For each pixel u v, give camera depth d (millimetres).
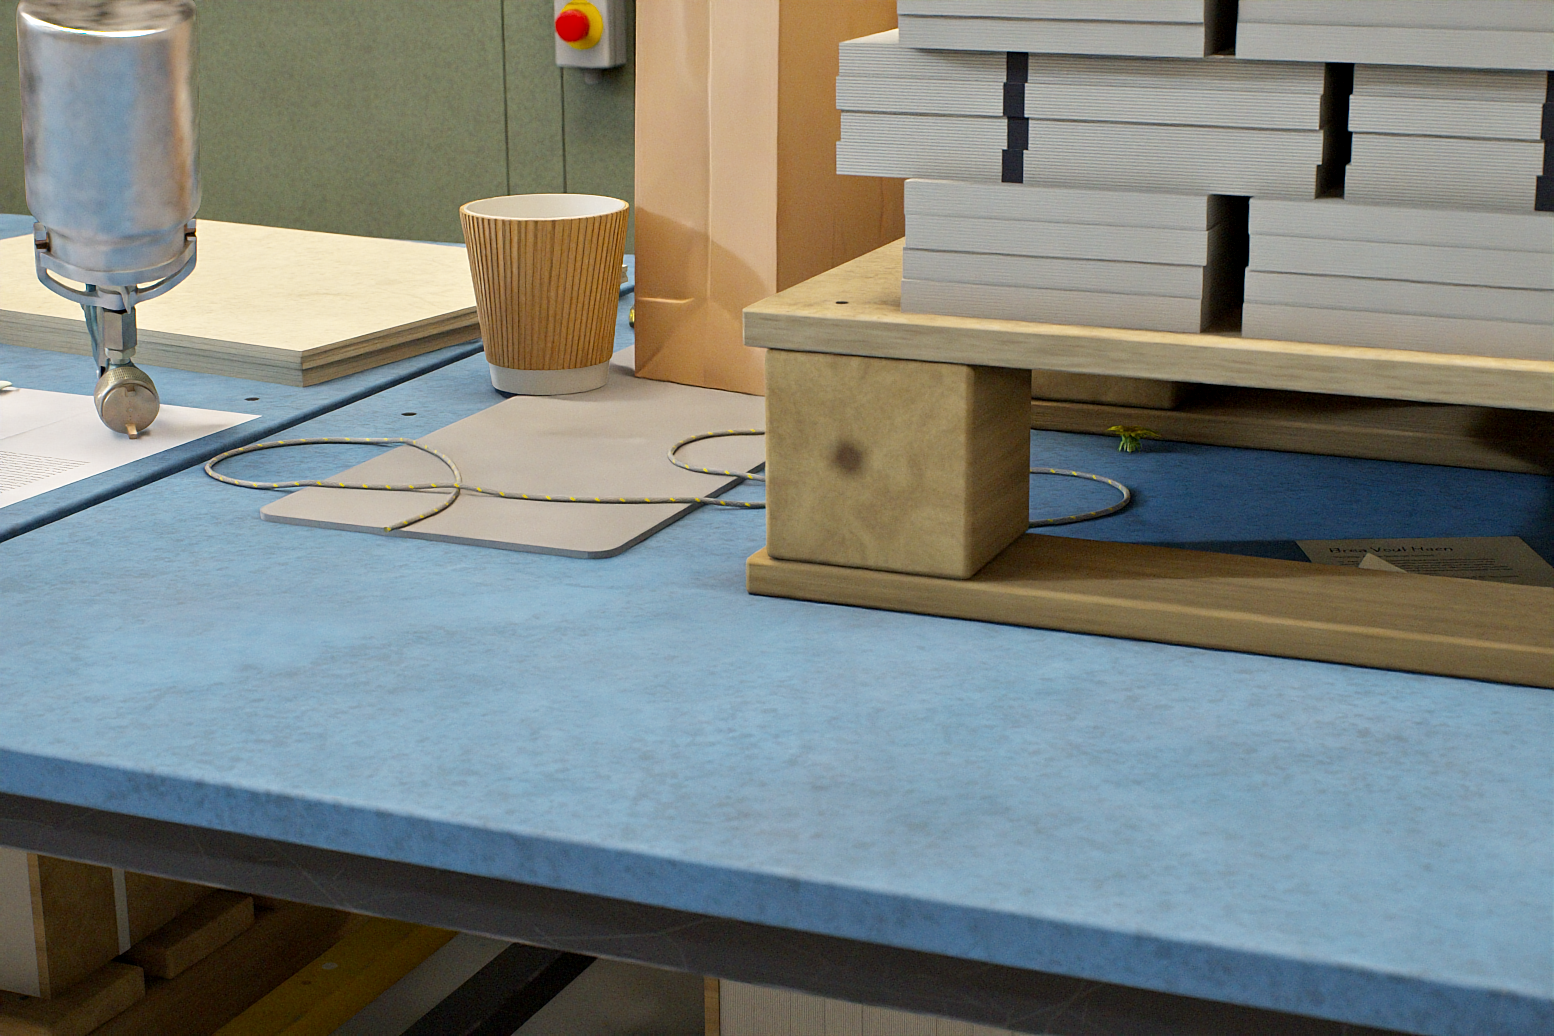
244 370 1669
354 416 1568
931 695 1079
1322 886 888
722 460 1442
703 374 1614
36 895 1749
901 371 1157
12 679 1107
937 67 1143
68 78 1389
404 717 1058
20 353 1754
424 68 3324
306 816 981
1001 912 876
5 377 1682
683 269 1611
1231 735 1030
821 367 1171
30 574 1256
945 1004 927
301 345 1653
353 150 3395
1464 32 1041
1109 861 911
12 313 1774
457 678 1104
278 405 1598
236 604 1207
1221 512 1346
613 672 1110
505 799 971
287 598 1215
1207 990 853
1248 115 1094
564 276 1571
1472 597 1142
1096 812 954
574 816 955
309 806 979
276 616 1189
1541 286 1053
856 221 1622
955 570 1170
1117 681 1094
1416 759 1003
